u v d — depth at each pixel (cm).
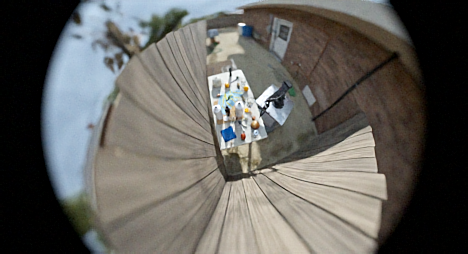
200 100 102.3
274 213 20.0
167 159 26.2
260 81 220.4
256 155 165.2
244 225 15.9
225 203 46.6
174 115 39.5
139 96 13.1
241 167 157.8
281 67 246.4
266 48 289.2
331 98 93.4
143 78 13.4
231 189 79.3
